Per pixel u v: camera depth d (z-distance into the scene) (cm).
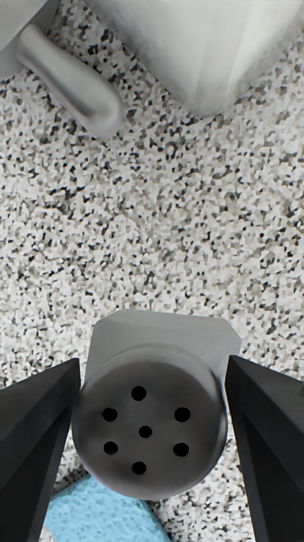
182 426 11.8
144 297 28.0
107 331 14.6
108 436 12.5
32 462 12.4
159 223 26.8
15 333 30.3
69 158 26.9
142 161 26.1
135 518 29.5
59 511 30.5
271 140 24.5
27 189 27.8
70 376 13.2
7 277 29.4
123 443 12.4
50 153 27.0
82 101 23.4
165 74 23.3
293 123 24.1
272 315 26.7
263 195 25.3
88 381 12.2
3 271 29.4
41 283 29.1
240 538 30.5
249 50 19.3
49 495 12.7
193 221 26.3
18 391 11.3
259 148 24.7
